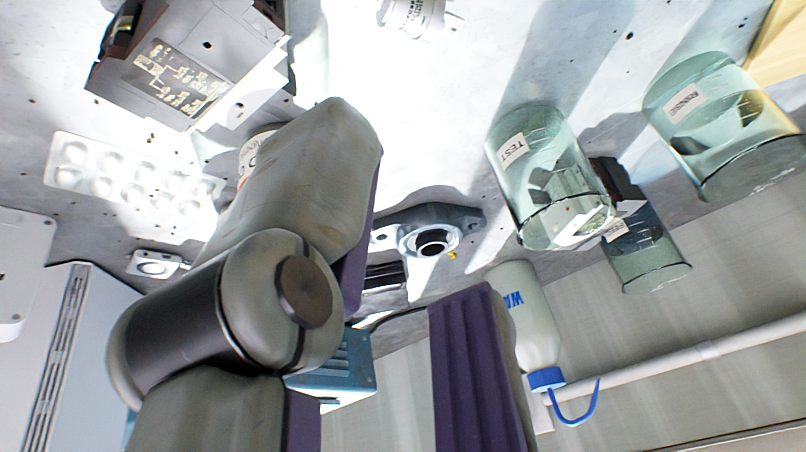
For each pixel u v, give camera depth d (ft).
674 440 1.684
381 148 0.220
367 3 0.730
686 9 0.928
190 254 1.366
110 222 1.164
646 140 1.306
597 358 1.960
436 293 2.025
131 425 1.660
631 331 1.907
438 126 1.089
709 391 1.664
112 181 1.028
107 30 0.705
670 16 0.936
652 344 1.838
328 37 0.828
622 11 0.902
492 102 1.053
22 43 0.733
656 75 1.080
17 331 0.985
